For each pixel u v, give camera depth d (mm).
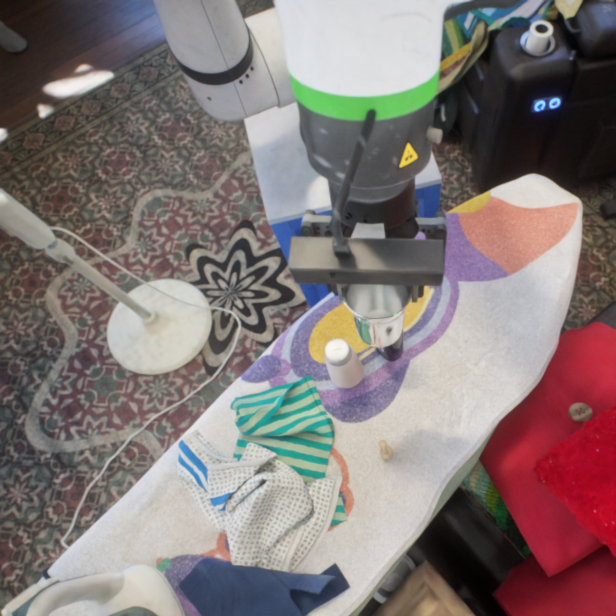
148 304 1703
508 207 817
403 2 235
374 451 696
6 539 1495
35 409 1625
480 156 1700
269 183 936
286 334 744
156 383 1655
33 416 1617
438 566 904
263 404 690
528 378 731
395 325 479
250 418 664
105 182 1917
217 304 1749
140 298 1717
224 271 1792
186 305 1708
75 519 1512
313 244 347
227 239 1835
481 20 1435
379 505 672
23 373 1665
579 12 1296
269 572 624
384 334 484
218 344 1700
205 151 1967
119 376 1662
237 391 716
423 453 695
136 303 1535
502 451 786
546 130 1525
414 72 268
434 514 673
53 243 1182
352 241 348
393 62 257
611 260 1810
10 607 464
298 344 737
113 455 1577
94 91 2066
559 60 1309
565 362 870
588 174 1744
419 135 309
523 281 783
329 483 669
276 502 638
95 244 1828
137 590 599
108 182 1917
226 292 1765
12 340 1704
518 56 1311
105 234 1842
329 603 632
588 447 632
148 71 2102
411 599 781
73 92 2064
